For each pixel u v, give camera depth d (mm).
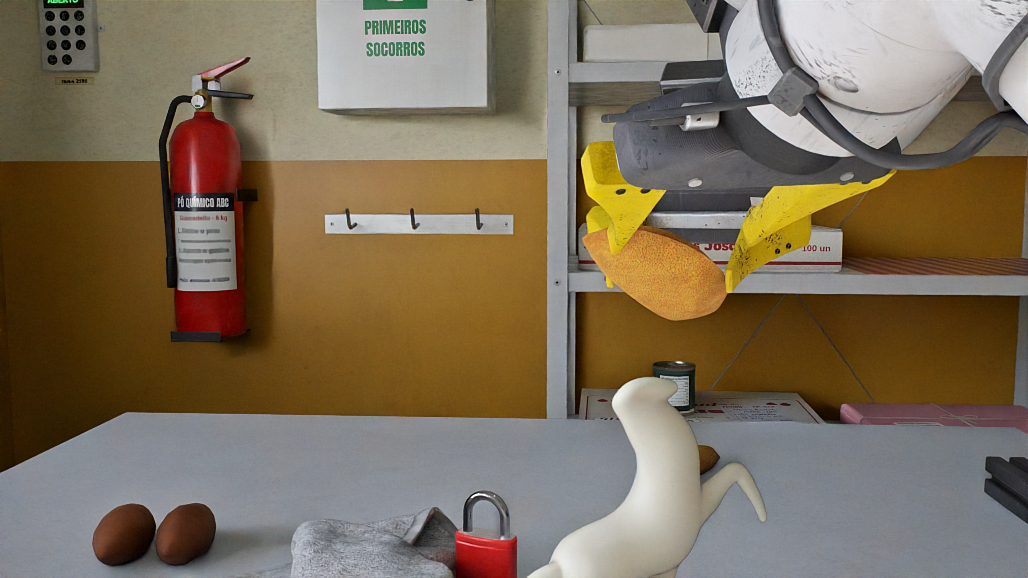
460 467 1104
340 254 1941
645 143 384
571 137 1837
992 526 910
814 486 1032
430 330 1939
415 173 1908
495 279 1914
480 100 1738
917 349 1843
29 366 2037
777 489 1022
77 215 1990
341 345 1961
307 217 1940
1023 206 1796
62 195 1989
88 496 1004
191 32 1924
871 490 1019
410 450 1178
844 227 1833
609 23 1838
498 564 761
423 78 1745
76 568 812
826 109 312
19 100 1977
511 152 1884
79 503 981
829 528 904
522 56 1862
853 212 1829
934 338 1838
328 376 1971
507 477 1065
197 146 1797
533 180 1885
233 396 1997
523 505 970
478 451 1172
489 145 1887
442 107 1748
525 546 858
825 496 998
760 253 538
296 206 1940
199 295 1827
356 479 1059
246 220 1954
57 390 2036
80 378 2028
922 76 301
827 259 1455
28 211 2000
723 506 966
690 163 378
